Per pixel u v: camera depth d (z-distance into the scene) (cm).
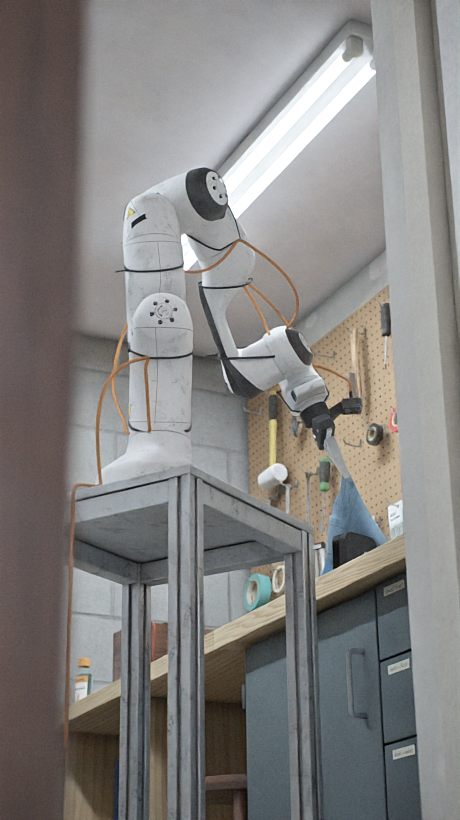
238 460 471.5
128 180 375.4
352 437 408.2
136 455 237.1
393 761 248.8
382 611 259.8
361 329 413.3
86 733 411.6
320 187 379.8
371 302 410.5
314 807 227.6
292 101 336.2
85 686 405.9
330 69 320.6
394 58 226.3
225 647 309.9
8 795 41.5
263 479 439.8
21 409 46.1
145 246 256.8
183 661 206.9
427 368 202.7
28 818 41.5
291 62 328.6
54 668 43.5
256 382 288.2
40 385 46.7
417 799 240.3
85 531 244.1
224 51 324.5
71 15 52.7
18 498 45.0
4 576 43.8
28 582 44.1
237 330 461.1
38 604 44.0
